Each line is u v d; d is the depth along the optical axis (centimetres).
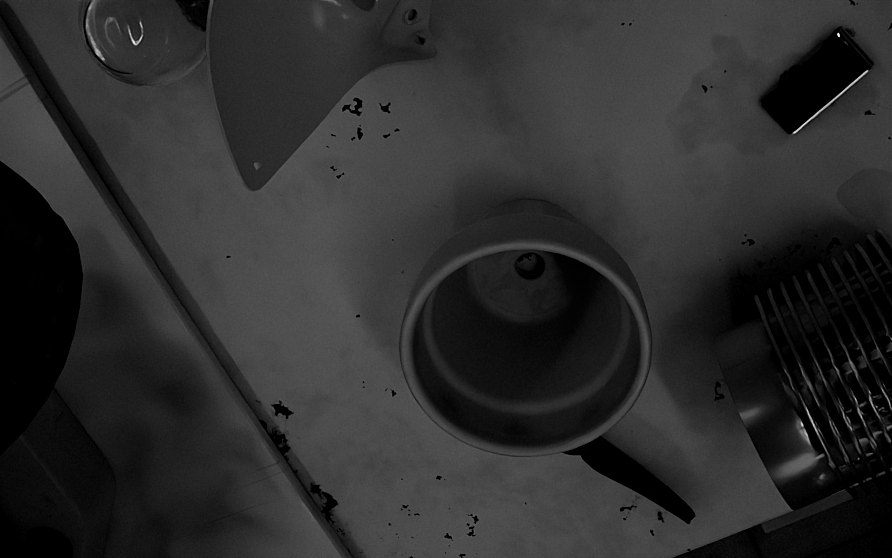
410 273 50.7
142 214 50.4
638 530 56.3
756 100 45.7
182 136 48.5
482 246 39.4
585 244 39.9
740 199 47.8
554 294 49.5
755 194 47.6
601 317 46.5
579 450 52.3
